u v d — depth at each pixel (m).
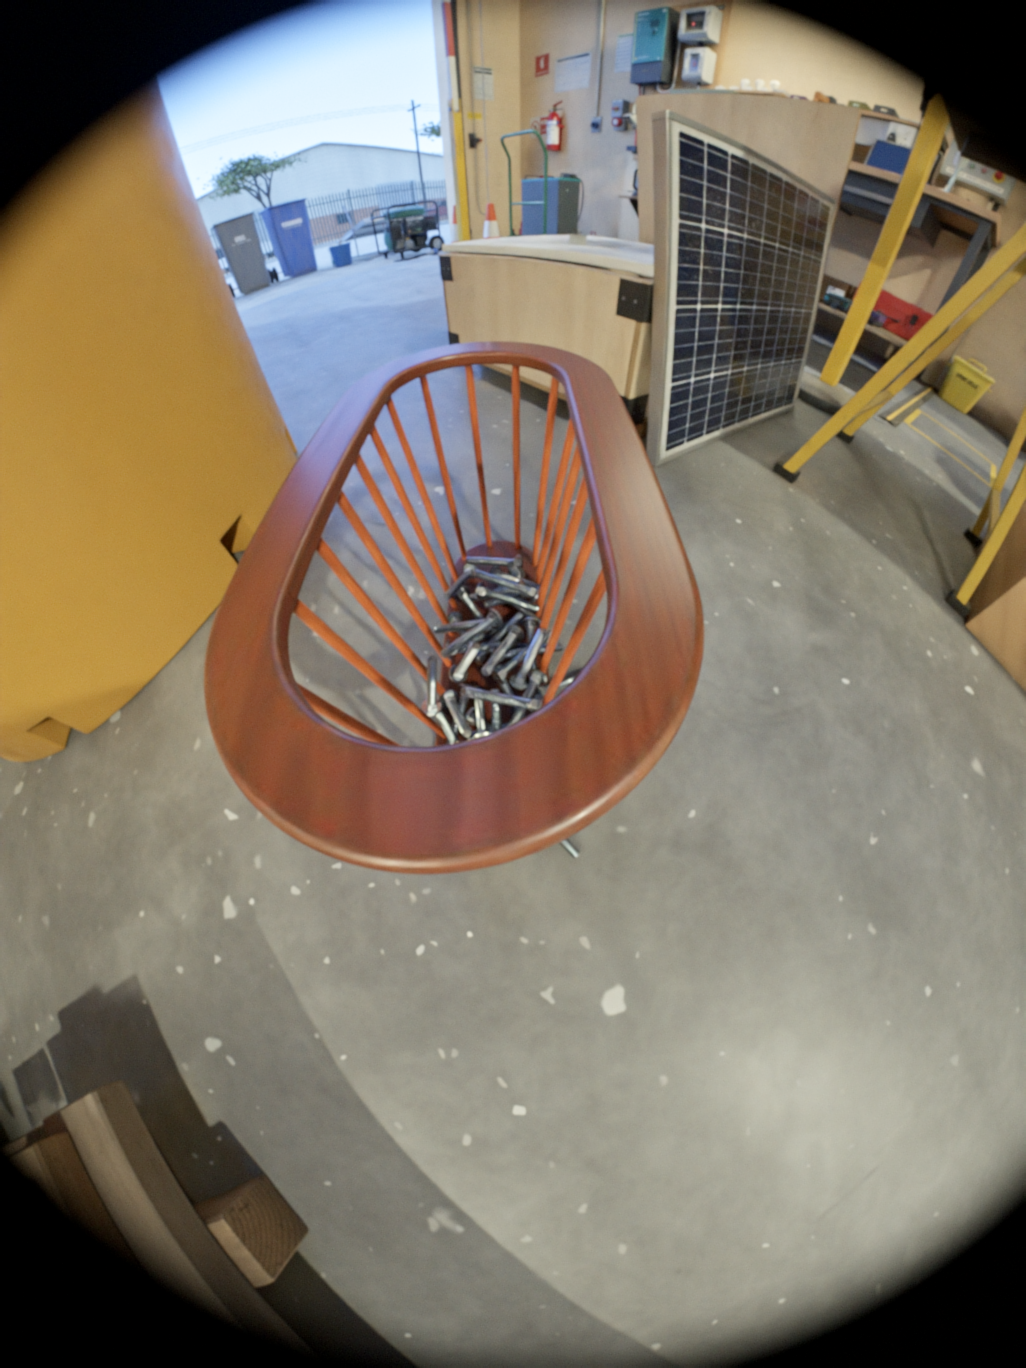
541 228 1.976
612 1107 0.238
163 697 0.421
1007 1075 0.177
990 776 0.366
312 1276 0.122
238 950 0.290
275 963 0.289
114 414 0.250
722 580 0.513
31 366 0.148
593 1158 0.213
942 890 0.306
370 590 0.500
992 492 0.513
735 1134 0.214
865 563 0.550
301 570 0.166
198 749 0.389
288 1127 0.210
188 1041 0.235
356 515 0.242
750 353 0.587
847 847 0.342
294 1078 0.236
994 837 0.326
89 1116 0.111
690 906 0.325
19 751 0.326
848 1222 0.138
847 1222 0.139
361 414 0.230
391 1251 0.152
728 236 0.374
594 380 0.253
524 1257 0.157
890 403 1.029
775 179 0.322
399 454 0.663
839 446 0.760
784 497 0.622
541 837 0.109
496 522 0.561
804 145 0.343
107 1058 0.202
